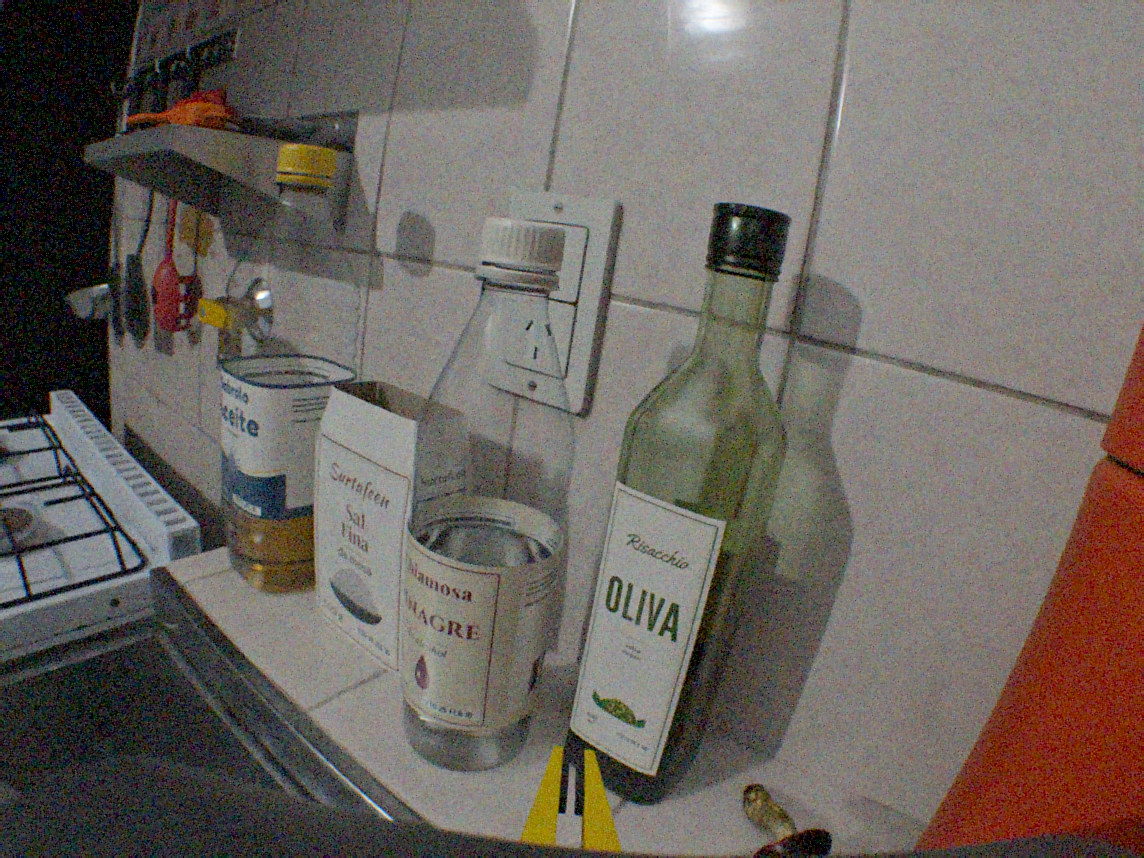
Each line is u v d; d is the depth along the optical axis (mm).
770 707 307
